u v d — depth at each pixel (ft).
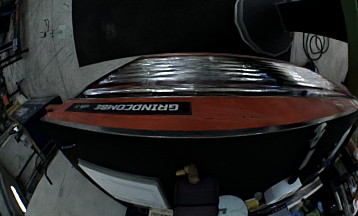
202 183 0.551
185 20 3.018
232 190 0.799
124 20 3.035
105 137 0.517
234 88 0.957
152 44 3.442
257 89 0.937
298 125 0.432
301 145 0.497
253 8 1.959
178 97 0.782
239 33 2.733
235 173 0.621
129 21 3.059
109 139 0.521
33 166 5.409
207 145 0.485
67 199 2.010
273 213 1.082
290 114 0.527
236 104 0.671
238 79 1.236
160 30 3.210
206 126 0.525
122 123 0.566
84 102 0.800
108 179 0.729
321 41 2.252
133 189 0.764
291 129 0.436
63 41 3.250
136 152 0.549
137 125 0.551
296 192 1.883
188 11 2.867
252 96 0.747
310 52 2.732
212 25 3.026
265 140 0.463
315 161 0.696
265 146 0.485
